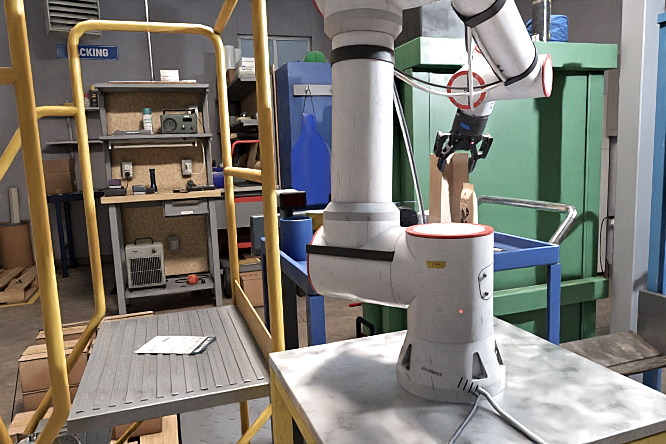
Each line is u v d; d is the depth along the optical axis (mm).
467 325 642
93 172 5536
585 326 2142
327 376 729
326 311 3658
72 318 3729
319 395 673
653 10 1855
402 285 670
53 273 789
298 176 3845
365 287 705
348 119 713
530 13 4970
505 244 1317
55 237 5490
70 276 5110
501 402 636
